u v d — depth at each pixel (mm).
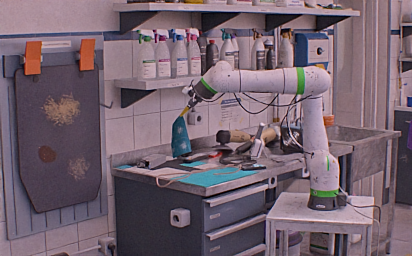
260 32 3860
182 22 3667
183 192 3043
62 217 3139
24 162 2914
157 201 3171
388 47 5614
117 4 3193
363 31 5645
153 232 3218
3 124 2849
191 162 3440
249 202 3220
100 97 3253
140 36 3168
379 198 5837
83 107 3138
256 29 3826
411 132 5670
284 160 3474
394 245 4754
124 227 3366
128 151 3439
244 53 4109
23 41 2883
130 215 3321
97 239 3356
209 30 3760
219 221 3060
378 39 5657
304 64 4458
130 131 3457
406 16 5868
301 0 4074
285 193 3304
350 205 3059
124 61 3377
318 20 4675
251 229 3256
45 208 3025
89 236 3314
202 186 2966
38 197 2989
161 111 3615
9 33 2849
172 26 3611
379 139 4192
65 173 3095
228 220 3110
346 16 4515
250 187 3212
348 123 5876
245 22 4087
